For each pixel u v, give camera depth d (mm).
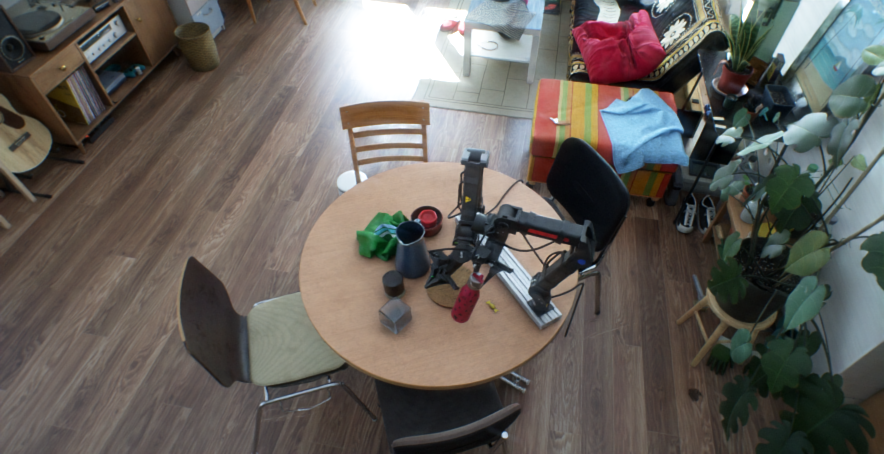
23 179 3239
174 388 2389
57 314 2627
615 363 2514
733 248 1875
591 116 3044
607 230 2188
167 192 3192
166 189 3209
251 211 3105
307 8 4715
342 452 2221
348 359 1711
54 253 2874
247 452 2214
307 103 3801
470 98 3874
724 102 2679
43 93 2999
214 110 3725
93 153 3406
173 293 2721
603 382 2450
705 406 2384
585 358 2528
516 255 2005
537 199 2202
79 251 2886
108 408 2323
